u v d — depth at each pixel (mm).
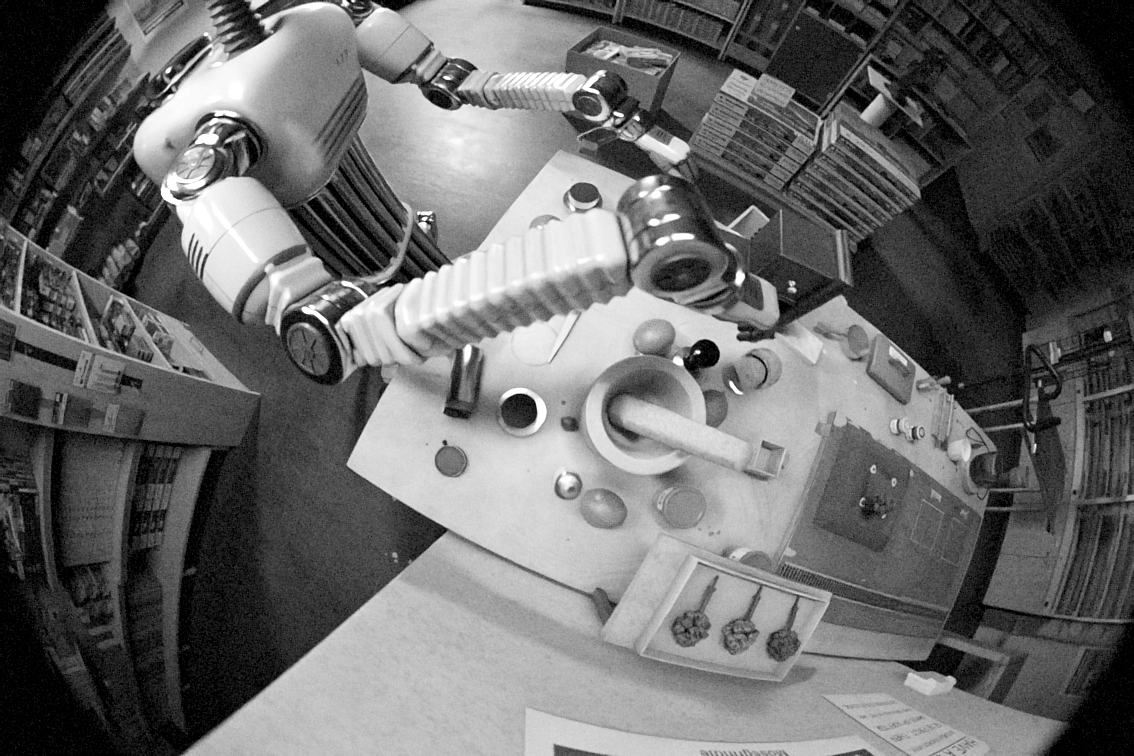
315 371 302
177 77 156
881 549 545
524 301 252
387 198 682
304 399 1270
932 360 1656
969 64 834
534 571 540
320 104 328
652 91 1357
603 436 423
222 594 1005
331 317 278
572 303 264
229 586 1026
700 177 1681
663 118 1760
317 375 303
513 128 1636
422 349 289
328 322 274
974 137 1956
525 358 585
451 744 128
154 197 1129
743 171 1577
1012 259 1764
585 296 258
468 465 543
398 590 286
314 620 1074
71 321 354
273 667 960
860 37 1210
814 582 525
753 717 252
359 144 538
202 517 1044
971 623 1320
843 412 628
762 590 389
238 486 1148
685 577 366
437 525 1240
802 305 516
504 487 542
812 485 568
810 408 620
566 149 1632
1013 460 1645
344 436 1264
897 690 331
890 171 1069
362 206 595
